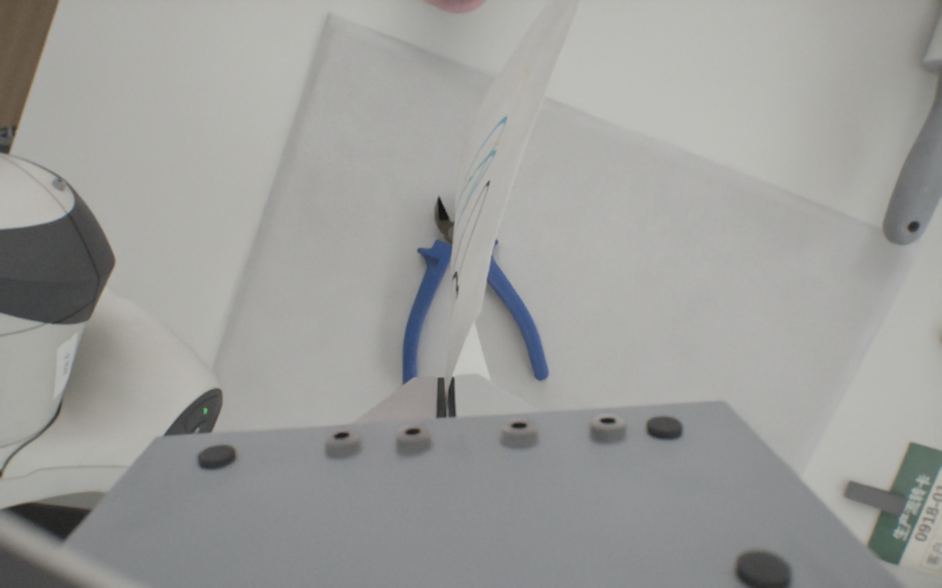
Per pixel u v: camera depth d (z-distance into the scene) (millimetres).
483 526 95
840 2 489
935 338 522
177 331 577
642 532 92
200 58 537
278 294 562
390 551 91
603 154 520
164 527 100
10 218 275
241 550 93
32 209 283
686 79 507
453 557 89
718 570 84
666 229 525
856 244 514
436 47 519
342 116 533
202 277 567
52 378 317
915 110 496
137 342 382
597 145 519
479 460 113
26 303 278
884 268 515
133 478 114
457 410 170
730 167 515
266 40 530
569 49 511
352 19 521
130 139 553
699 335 536
